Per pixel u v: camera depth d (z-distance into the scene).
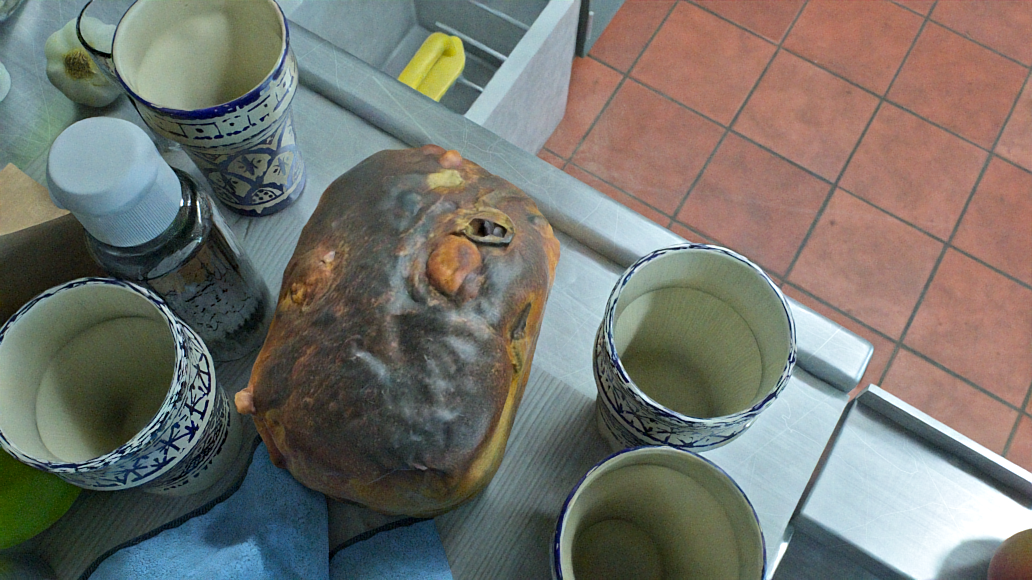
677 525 0.390
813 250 1.482
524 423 0.467
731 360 0.423
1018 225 1.507
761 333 0.388
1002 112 1.588
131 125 0.335
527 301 0.402
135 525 0.445
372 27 1.463
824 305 1.447
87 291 0.368
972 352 1.423
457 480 0.376
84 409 0.414
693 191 1.517
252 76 0.471
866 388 0.465
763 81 1.601
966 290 1.462
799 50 1.627
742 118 1.572
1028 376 1.410
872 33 1.644
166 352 0.423
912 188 1.528
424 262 0.397
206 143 0.415
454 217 0.409
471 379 0.381
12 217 0.503
